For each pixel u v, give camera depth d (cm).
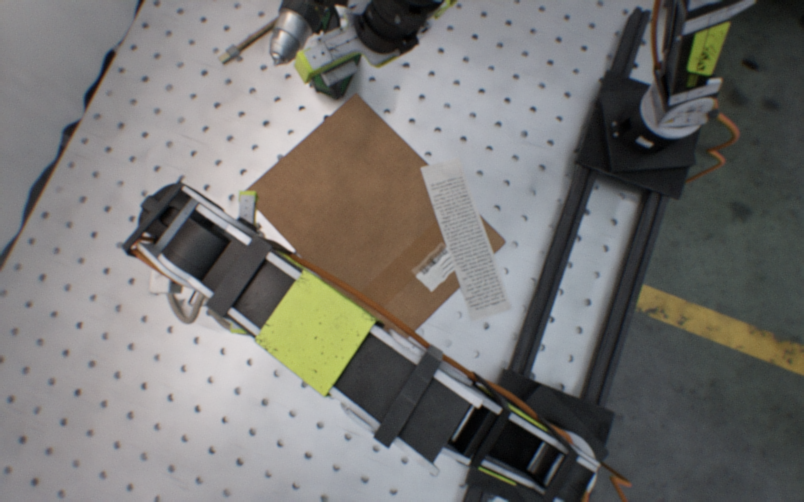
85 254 71.0
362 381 29.5
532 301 67.9
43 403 67.3
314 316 31.1
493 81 74.9
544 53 75.7
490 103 74.3
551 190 71.8
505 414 37.0
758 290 141.4
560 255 67.5
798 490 131.8
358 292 38.2
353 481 65.1
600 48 75.7
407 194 71.6
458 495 64.6
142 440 66.3
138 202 72.2
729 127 57.6
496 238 70.3
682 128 60.6
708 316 140.2
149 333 68.8
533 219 71.1
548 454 49.0
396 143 73.0
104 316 69.3
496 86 74.8
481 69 75.3
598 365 64.5
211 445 66.1
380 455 65.6
